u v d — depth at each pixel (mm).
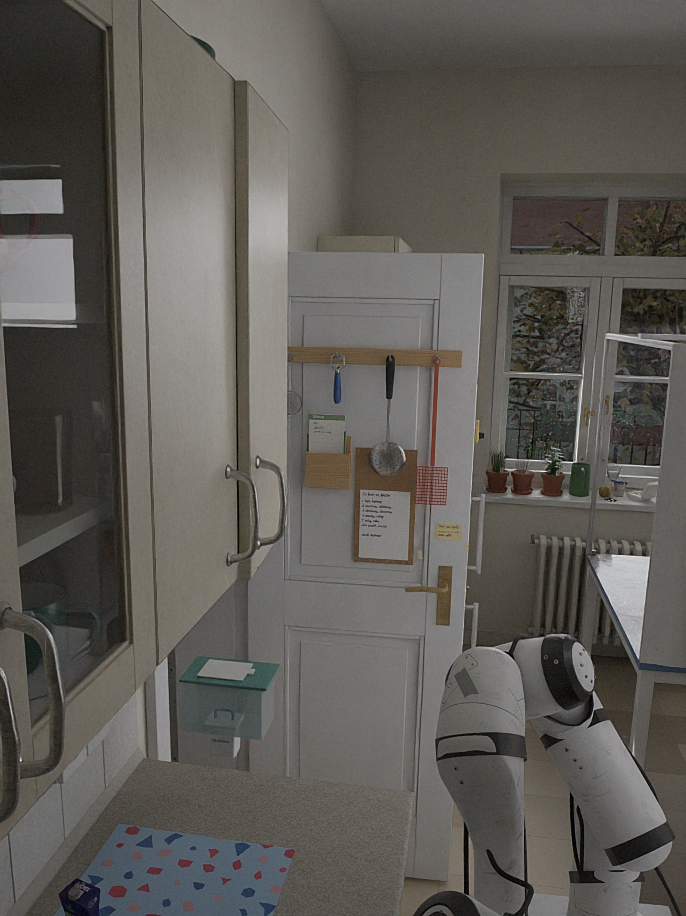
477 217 3889
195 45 858
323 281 2153
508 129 3782
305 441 2258
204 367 948
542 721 1148
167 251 816
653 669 2332
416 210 3934
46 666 551
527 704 1038
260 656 2409
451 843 2689
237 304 1057
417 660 2352
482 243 3910
